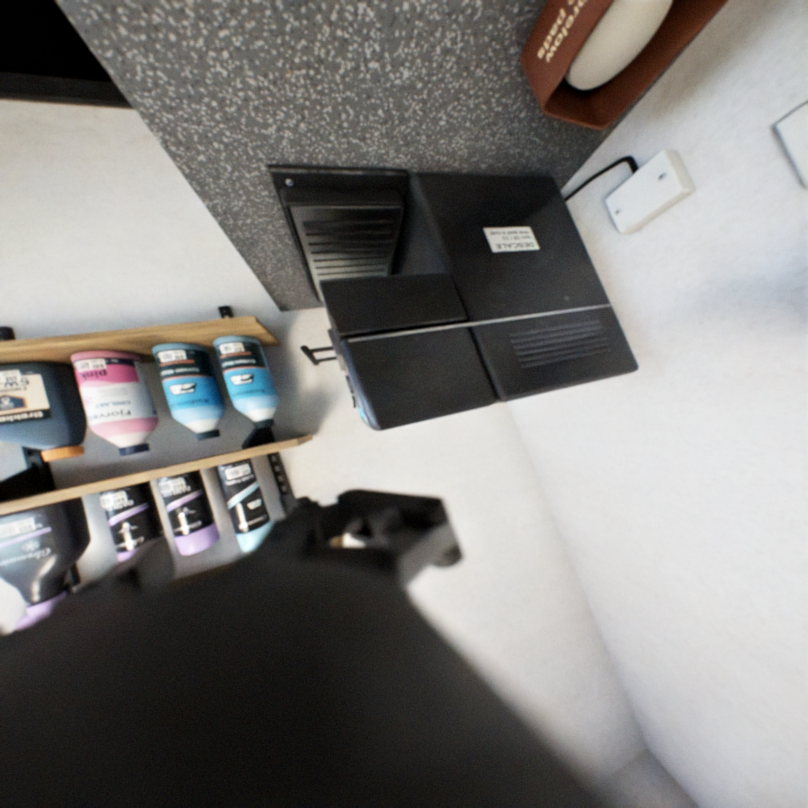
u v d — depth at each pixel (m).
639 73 0.232
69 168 0.606
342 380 0.672
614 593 0.617
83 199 0.602
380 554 0.061
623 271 0.375
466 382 0.292
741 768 0.464
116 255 0.600
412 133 0.282
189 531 0.460
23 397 0.434
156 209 0.635
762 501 0.319
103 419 0.442
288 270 0.471
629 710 0.706
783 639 0.345
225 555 0.557
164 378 0.483
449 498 0.686
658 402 0.390
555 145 0.334
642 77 0.231
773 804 0.432
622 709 0.702
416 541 0.072
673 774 0.638
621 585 0.587
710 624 0.429
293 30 0.192
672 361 0.356
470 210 0.331
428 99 0.253
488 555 0.686
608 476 0.520
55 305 0.558
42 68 0.603
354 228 0.359
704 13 0.194
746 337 0.286
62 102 0.621
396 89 0.240
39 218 0.577
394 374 0.274
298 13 0.184
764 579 0.343
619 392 0.441
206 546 0.470
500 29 0.215
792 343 0.259
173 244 0.631
